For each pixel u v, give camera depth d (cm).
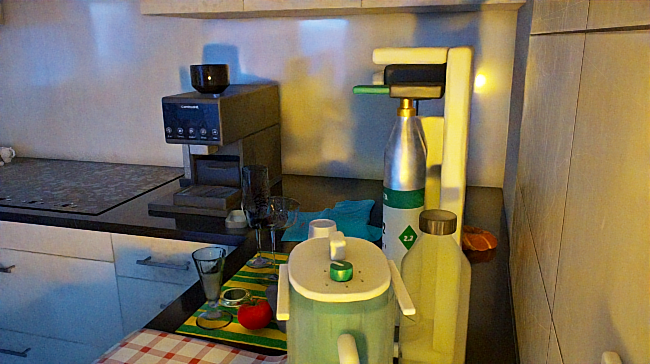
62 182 179.0
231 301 94.0
